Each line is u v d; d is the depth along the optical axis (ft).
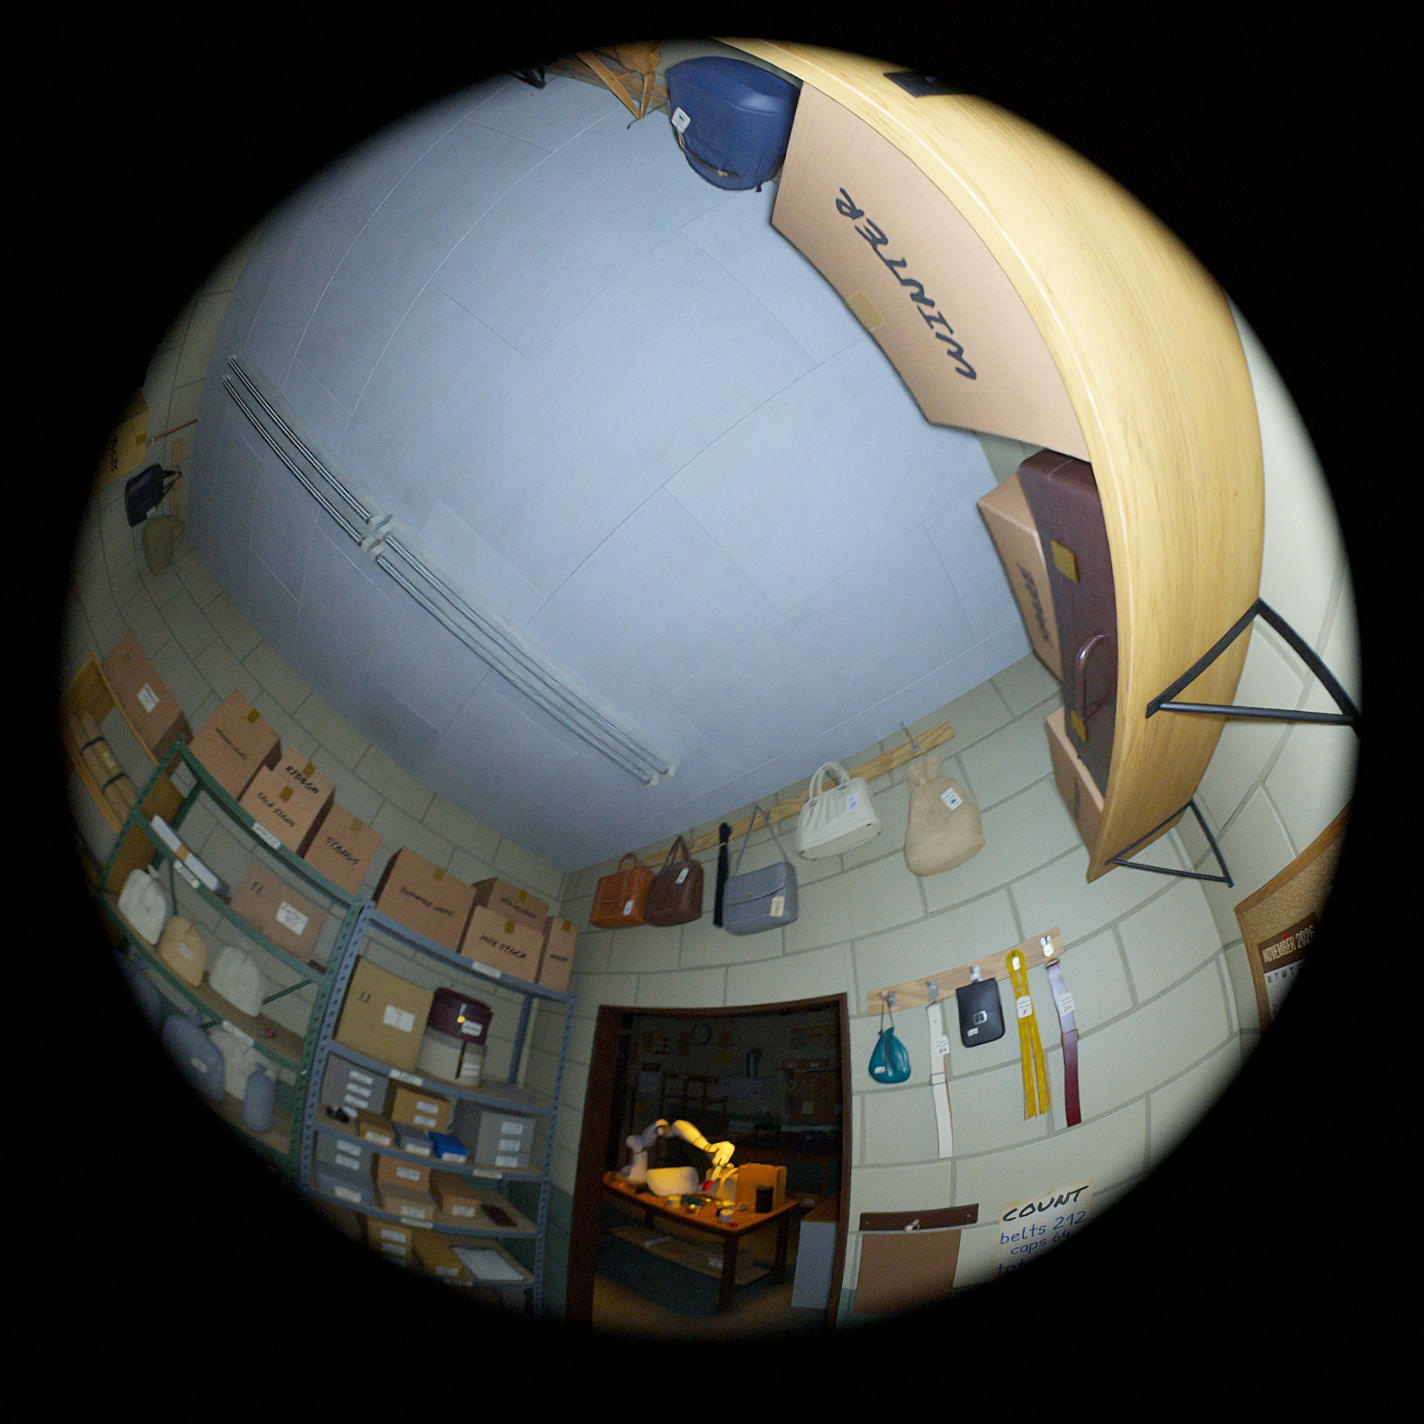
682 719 4.319
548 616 3.583
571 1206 1.766
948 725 3.731
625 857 5.779
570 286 1.738
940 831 2.716
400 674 4.160
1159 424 0.303
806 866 3.980
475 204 1.021
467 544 3.105
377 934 3.766
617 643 3.745
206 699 2.640
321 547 2.990
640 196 1.228
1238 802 0.676
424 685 4.251
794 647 3.668
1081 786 1.600
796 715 4.196
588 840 6.218
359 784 4.708
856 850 3.691
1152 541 0.468
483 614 3.428
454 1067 2.764
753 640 3.649
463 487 2.758
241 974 1.435
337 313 1.345
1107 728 1.048
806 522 2.920
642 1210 4.440
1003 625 3.297
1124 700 0.786
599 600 3.461
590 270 1.661
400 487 2.690
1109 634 0.822
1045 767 2.700
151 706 1.313
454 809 5.995
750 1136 7.202
